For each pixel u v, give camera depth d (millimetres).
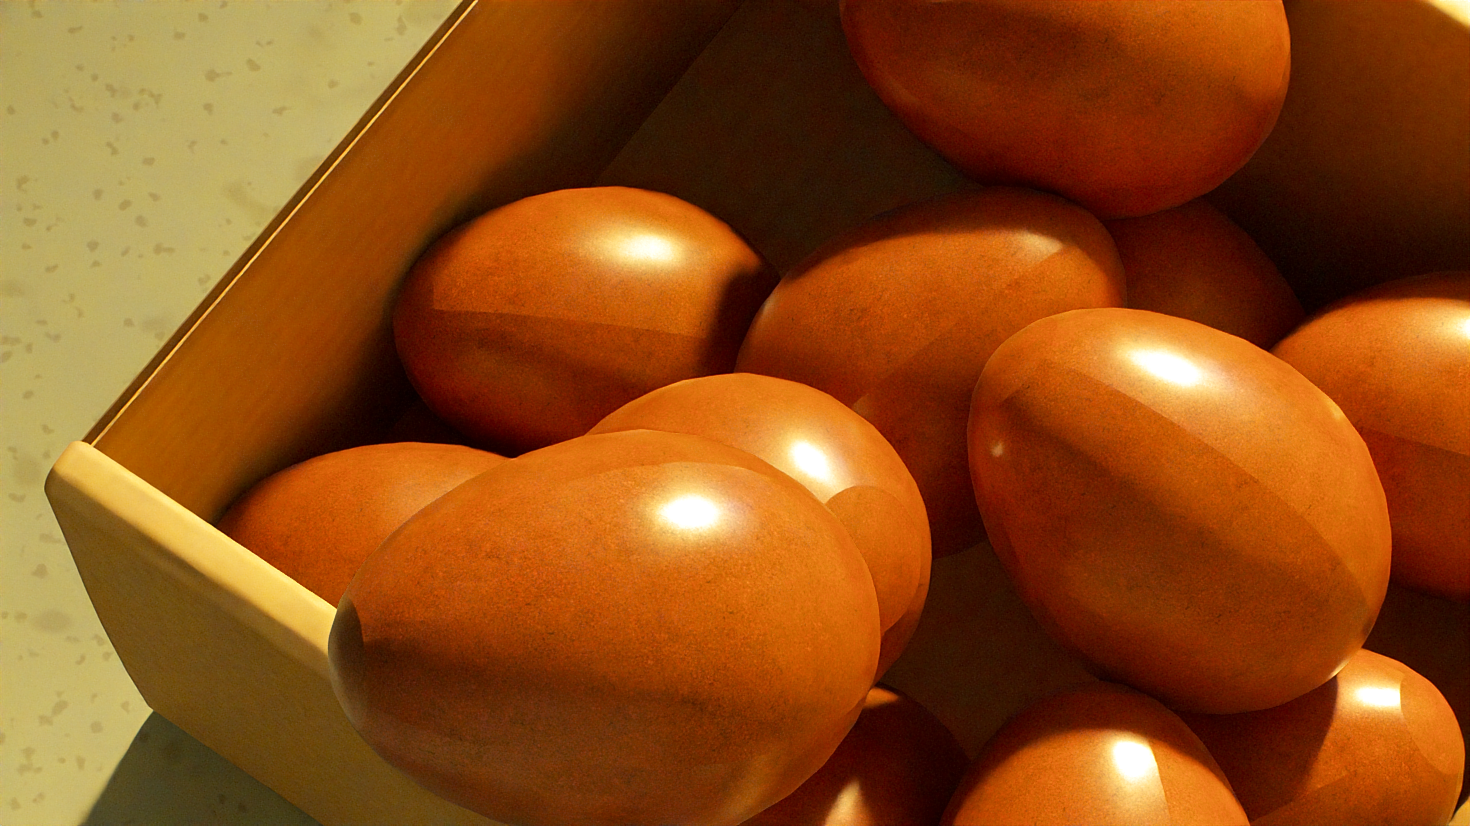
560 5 494
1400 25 476
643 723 371
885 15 468
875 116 575
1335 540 434
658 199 508
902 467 441
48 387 548
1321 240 541
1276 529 429
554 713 370
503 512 374
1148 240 502
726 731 375
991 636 540
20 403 546
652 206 504
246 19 576
